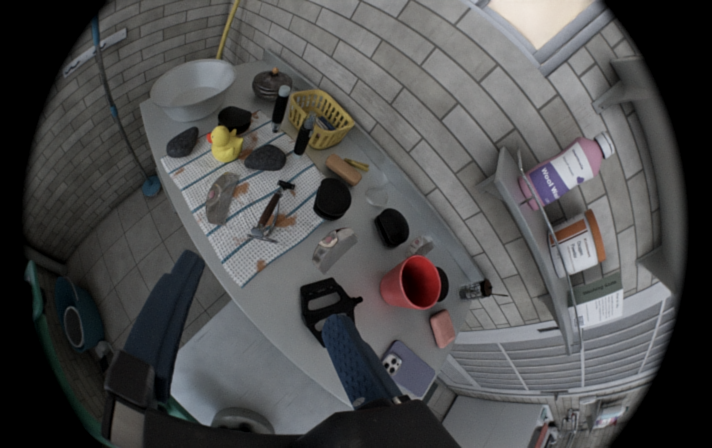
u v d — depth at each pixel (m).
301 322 0.346
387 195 0.553
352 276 0.424
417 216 0.575
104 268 0.586
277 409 0.301
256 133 0.445
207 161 0.366
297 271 0.379
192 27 0.421
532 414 0.612
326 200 0.419
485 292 0.453
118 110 0.402
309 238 0.414
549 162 0.217
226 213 0.353
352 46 0.396
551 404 0.559
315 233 0.424
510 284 0.496
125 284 0.658
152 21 0.220
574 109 0.180
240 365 0.312
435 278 0.405
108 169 0.539
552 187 0.221
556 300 0.235
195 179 0.340
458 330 0.495
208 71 0.390
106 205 0.639
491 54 0.237
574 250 0.215
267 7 0.405
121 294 0.621
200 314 0.864
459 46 0.265
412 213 0.571
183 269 0.054
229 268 0.322
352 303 0.375
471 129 0.365
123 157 0.609
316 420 0.321
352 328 0.099
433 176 0.498
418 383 0.377
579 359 0.371
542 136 0.263
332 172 0.501
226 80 0.412
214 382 0.270
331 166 0.473
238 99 0.460
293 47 0.486
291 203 0.423
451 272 0.559
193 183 0.336
